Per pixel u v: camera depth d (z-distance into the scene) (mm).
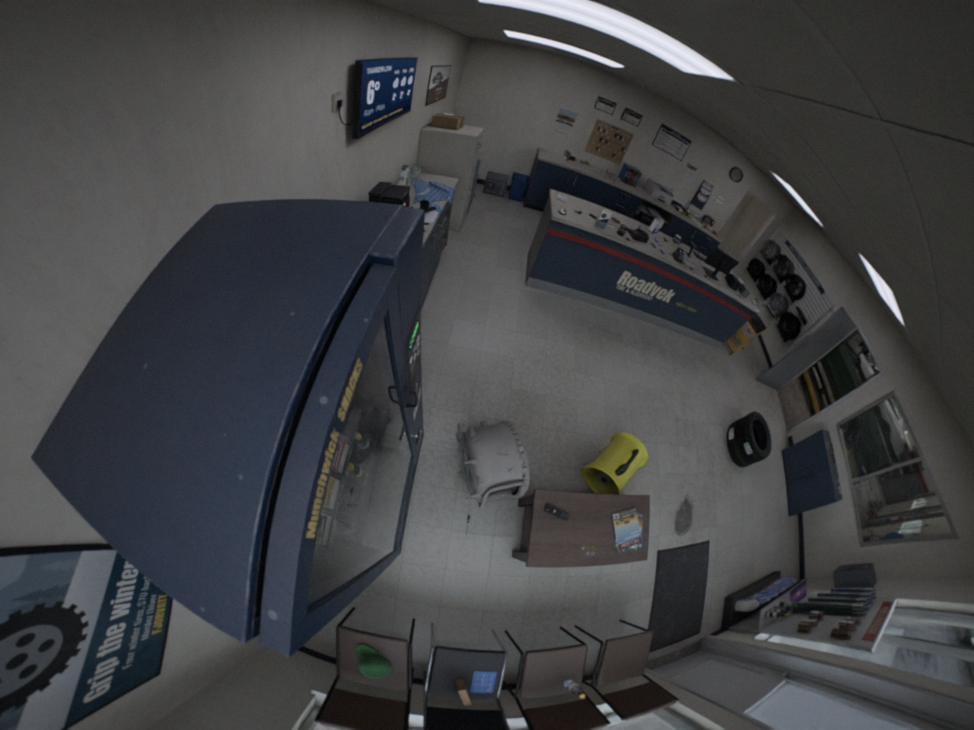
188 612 393
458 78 2722
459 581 1640
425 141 2505
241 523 237
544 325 2976
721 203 3628
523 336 2846
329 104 927
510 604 1594
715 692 649
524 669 1004
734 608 1467
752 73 336
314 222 546
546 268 2979
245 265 447
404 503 1494
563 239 2643
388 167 2072
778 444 2879
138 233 305
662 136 3030
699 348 3409
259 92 484
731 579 1761
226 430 293
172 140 283
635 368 2942
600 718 611
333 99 916
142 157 223
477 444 1712
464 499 1975
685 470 2409
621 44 819
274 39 367
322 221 551
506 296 3082
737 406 3037
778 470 2627
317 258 489
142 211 293
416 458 1848
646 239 2556
